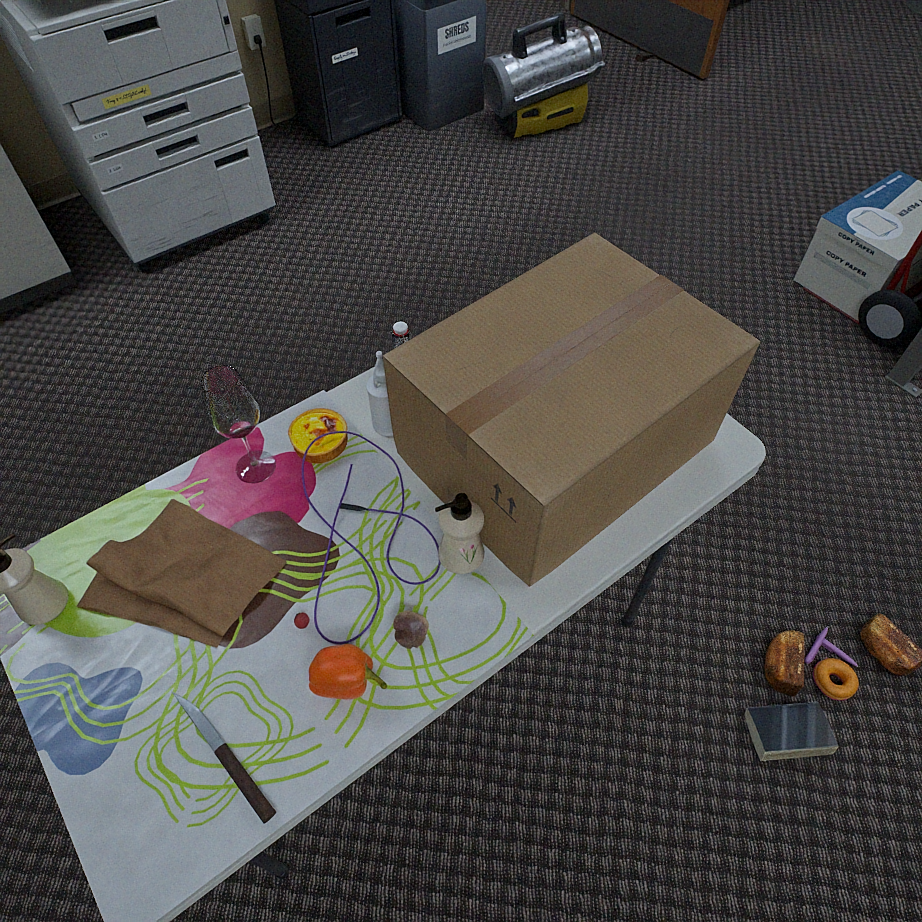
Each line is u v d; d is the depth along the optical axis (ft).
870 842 5.157
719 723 5.644
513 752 5.518
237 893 4.975
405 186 9.844
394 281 8.700
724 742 5.560
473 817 5.253
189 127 7.881
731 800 5.319
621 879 5.023
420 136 10.576
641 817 5.253
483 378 3.418
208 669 3.425
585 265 3.900
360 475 4.081
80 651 3.477
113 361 7.927
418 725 3.335
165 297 8.535
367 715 3.298
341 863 5.081
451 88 10.370
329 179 9.942
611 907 4.925
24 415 7.477
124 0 6.758
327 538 3.842
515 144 10.450
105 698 3.344
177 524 3.835
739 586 6.333
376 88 10.150
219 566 3.653
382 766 5.460
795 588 6.322
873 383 7.730
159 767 3.167
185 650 3.480
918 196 8.170
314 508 3.938
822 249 8.169
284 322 8.285
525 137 10.559
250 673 3.413
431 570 3.730
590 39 9.900
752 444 4.214
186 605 3.502
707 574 6.402
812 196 9.704
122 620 3.570
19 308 8.426
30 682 3.389
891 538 6.615
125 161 7.666
